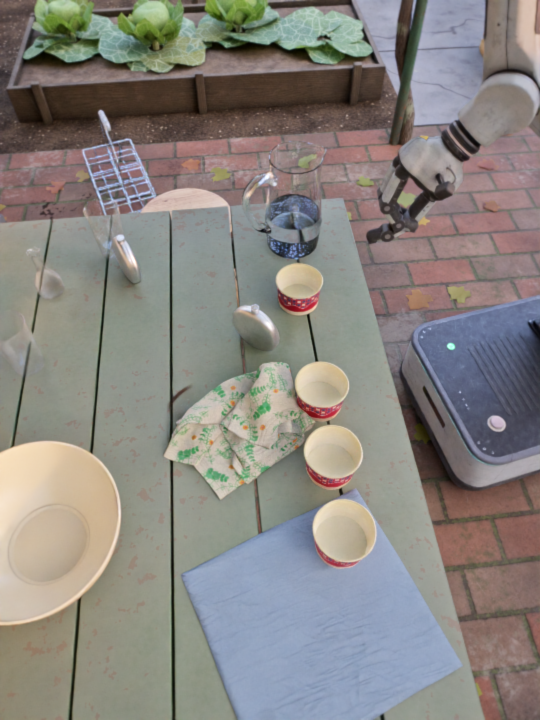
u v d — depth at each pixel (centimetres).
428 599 77.8
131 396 96.9
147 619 76.4
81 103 269.3
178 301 109.3
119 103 271.4
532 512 161.2
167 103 274.1
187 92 270.6
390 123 273.1
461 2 350.1
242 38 276.0
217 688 71.6
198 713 70.1
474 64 305.9
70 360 101.3
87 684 71.9
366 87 278.2
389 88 291.5
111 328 105.5
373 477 88.3
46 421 94.1
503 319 169.0
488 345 163.4
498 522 159.6
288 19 291.4
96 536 80.7
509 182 247.1
